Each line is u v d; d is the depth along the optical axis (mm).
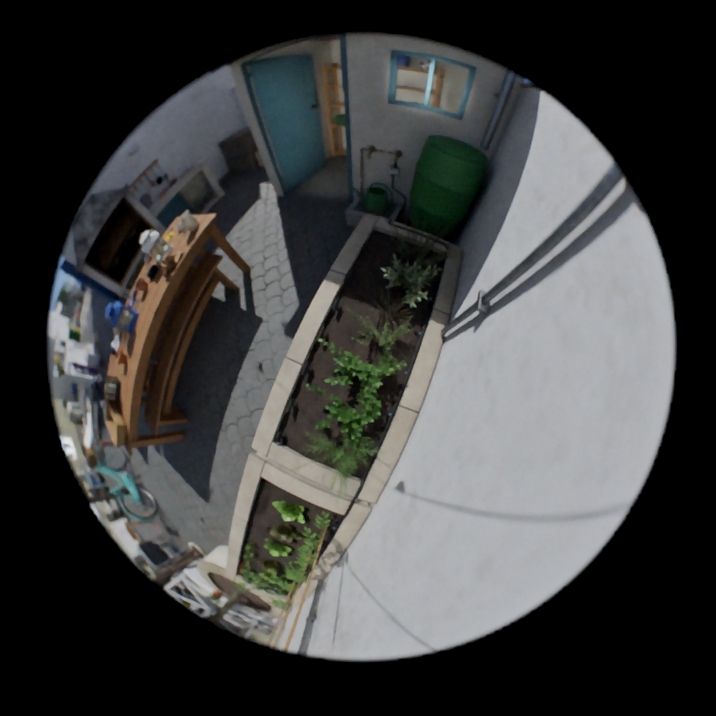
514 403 315
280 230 1779
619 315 91
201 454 1281
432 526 335
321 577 644
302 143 1448
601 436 86
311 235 1745
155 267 836
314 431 940
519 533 123
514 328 403
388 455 870
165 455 1235
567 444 143
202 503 1140
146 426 1293
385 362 939
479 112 402
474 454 369
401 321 1065
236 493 1212
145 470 1131
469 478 335
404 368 1011
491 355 484
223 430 1347
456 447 463
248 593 534
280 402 928
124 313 653
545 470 160
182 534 934
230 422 1365
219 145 1511
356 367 859
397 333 995
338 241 1719
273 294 1604
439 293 1049
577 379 168
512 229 486
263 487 864
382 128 839
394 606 159
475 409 462
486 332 558
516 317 404
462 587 111
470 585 104
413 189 1085
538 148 210
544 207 281
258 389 1432
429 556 254
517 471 217
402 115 672
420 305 1084
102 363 1427
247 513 767
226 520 1118
